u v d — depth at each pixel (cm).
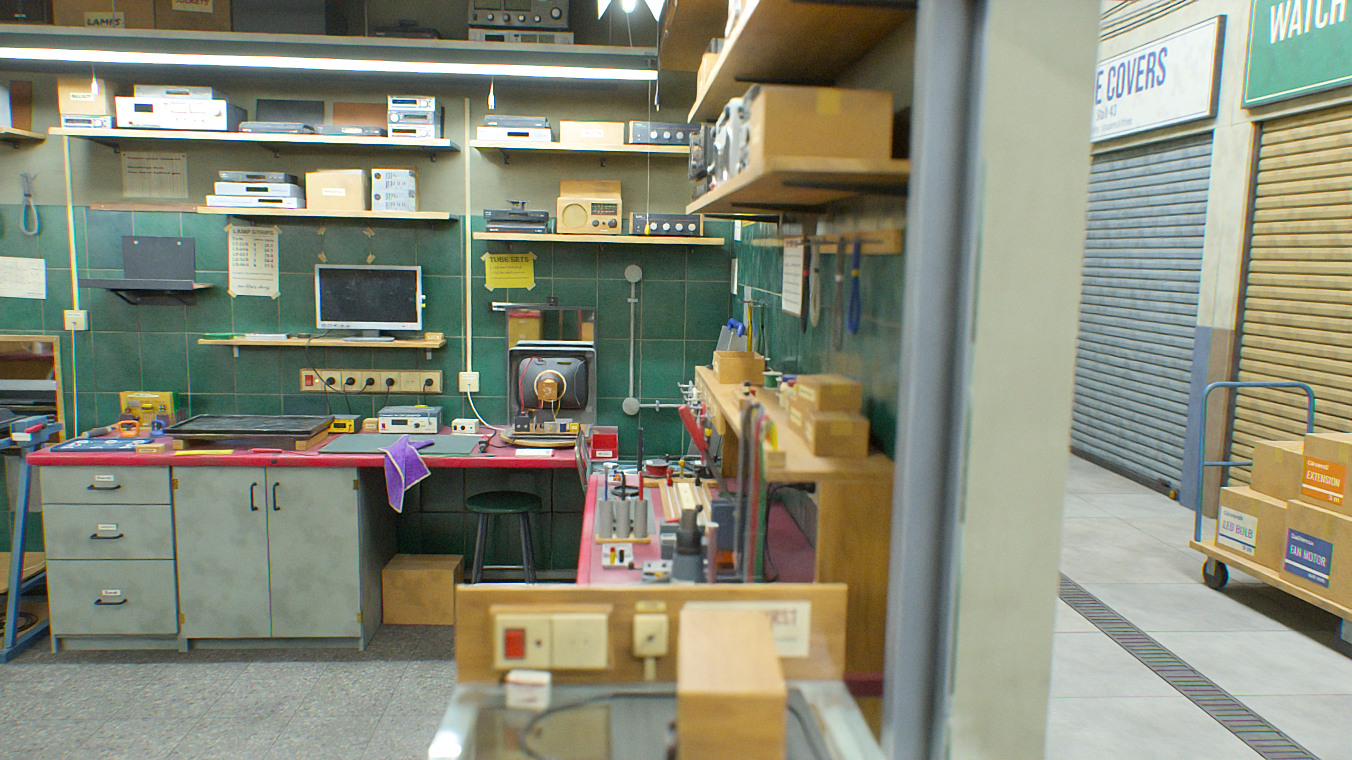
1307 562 419.7
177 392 424.1
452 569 414.6
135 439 390.0
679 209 436.4
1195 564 522.2
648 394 446.8
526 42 393.0
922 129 138.1
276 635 382.1
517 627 149.7
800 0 156.7
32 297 422.2
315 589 380.7
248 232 424.8
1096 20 136.8
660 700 147.4
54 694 344.7
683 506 283.0
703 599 154.9
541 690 144.7
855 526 171.7
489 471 446.6
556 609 150.8
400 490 368.7
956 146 142.7
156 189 419.6
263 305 429.6
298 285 429.4
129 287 403.0
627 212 435.0
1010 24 136.1
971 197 140.5
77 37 348.6
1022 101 137.6
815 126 165.4
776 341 312.6
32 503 434.6
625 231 436.1
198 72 412.1
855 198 211.3
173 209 420.4
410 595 414.3
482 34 390.4
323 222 426.7
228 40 354.4
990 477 144.9
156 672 364.1
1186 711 350.4
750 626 136.6
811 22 177.3
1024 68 137.0
